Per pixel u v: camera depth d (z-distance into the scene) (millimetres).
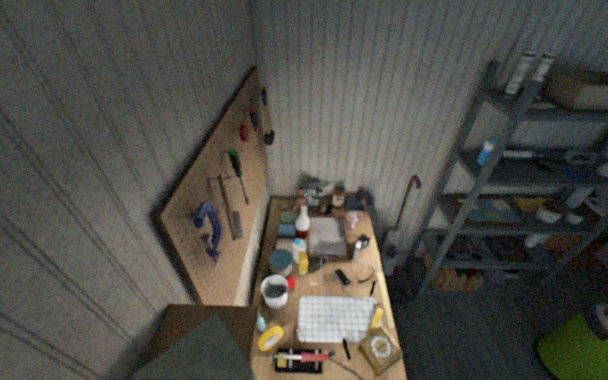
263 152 1576
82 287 352
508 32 1282
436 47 1332
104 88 382
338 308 1298
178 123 598
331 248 1575
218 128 798
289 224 1714
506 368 1853
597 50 1322
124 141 425
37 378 295
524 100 1126
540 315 2145
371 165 1803
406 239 2289
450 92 1474
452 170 1740
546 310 2178
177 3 583
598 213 2928
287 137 1682
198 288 675
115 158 406
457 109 1535
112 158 400
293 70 1421
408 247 2358
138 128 459
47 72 299
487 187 1898
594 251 2652
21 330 277
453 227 1659
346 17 1260
